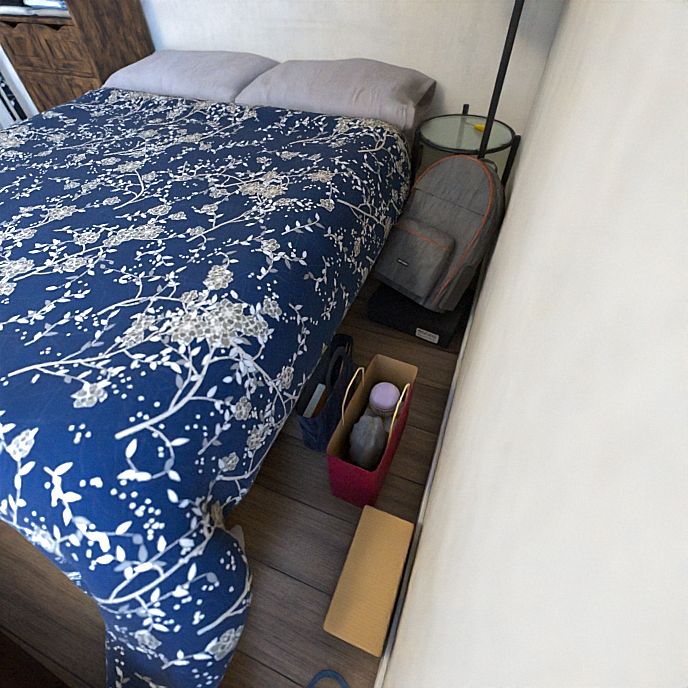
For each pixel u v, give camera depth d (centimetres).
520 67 154.3
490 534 27.0
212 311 72.9
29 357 67.2
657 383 12.0
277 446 122.3
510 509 23.9
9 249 91.4
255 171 115.0
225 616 61.6
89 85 179.7
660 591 9.3
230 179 112.0
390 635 82.9
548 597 15.2
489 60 156.4
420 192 134.2
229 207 101.5
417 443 121.7
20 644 90.7
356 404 107.4
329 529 105.6
